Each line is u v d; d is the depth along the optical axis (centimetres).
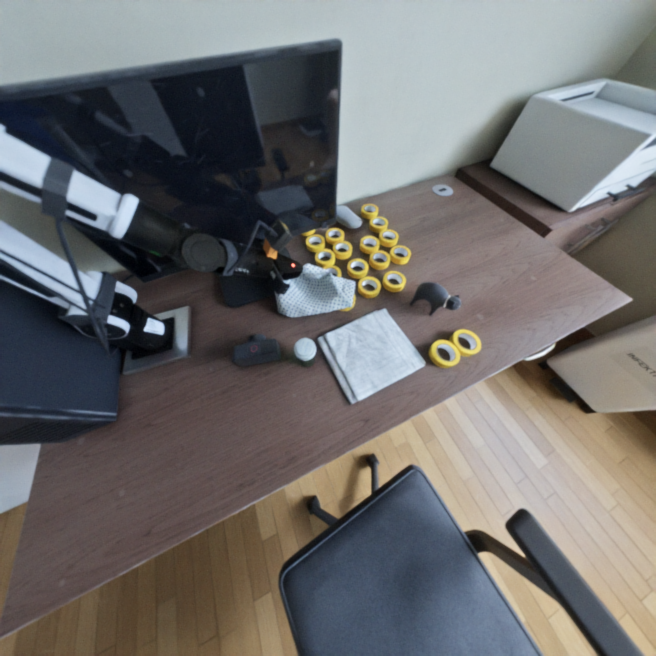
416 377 44.6
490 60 60.6
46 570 31.9
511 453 96.7
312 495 91.4
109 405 41.3
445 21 49.9
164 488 36.5
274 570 80.6
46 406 31.7
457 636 43.4
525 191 78.4
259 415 41.8
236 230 45.6
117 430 41.3
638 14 67.3
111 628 74.7
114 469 38.1
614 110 69.6
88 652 72.3
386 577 48.3
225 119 31.0
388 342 47.9
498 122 78.5
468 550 50.5
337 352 46.9
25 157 19.7
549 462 94.8
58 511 35.4
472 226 68.1
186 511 34.8
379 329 49.6
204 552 83.6
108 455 39.2
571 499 88.1
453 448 98.4
